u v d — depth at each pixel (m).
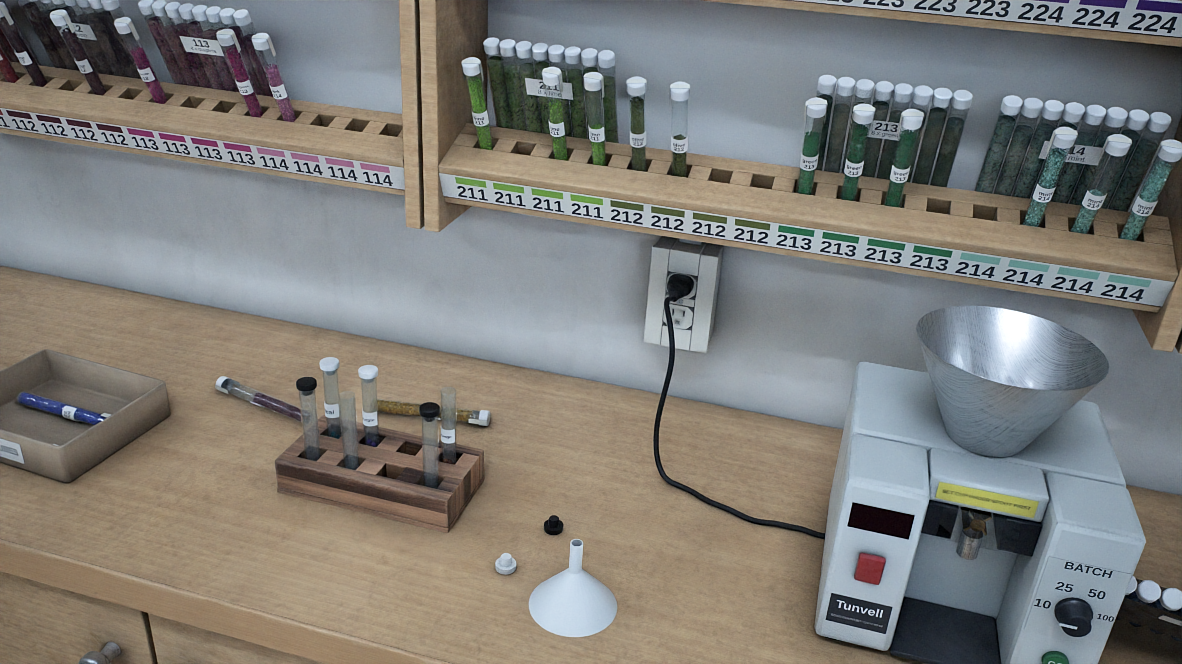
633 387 1.224
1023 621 0.774
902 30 0.945
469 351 1.273
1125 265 0.850
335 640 0.823
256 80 1.107
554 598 0.846
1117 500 0.756
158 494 0.978
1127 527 0.725
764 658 0.823
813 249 0.936
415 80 0.970
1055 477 0.780
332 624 0.831
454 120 1.023
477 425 1.125
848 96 0.986
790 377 1.155
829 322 1.112
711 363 1.178
